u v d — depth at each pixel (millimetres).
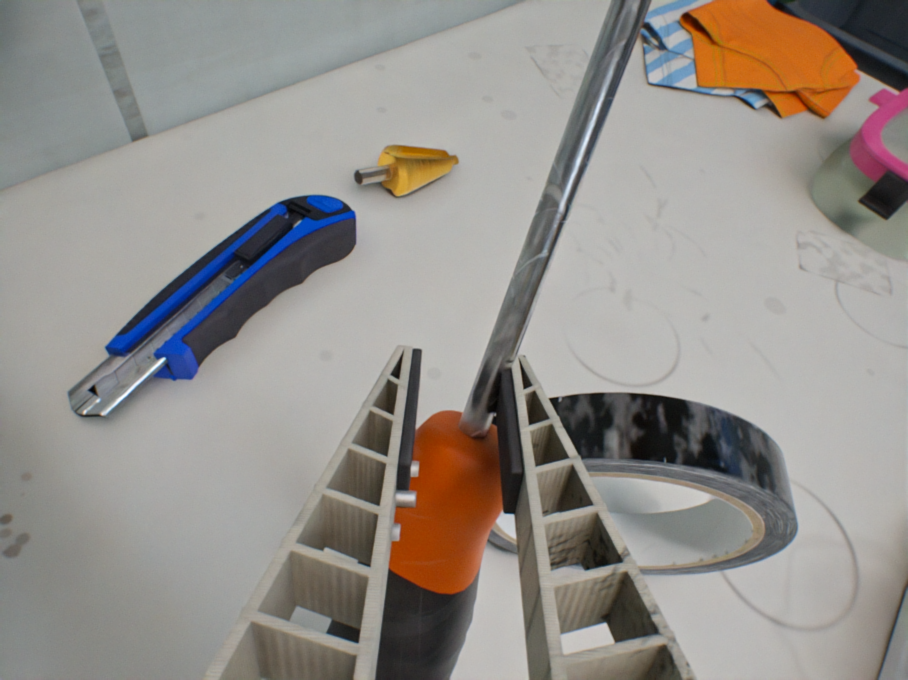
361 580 71
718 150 446
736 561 213
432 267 335
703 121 467
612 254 363
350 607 75
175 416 261
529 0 545
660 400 168
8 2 275
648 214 390
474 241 352
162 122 371
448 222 358
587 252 361
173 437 255
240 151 368
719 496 170
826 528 276
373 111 412
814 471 293
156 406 263
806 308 360
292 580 75
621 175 411
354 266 327
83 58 314
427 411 281
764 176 435
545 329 321
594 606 78
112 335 280
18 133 315
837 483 291
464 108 430
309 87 417
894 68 916
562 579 73
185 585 223
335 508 81
